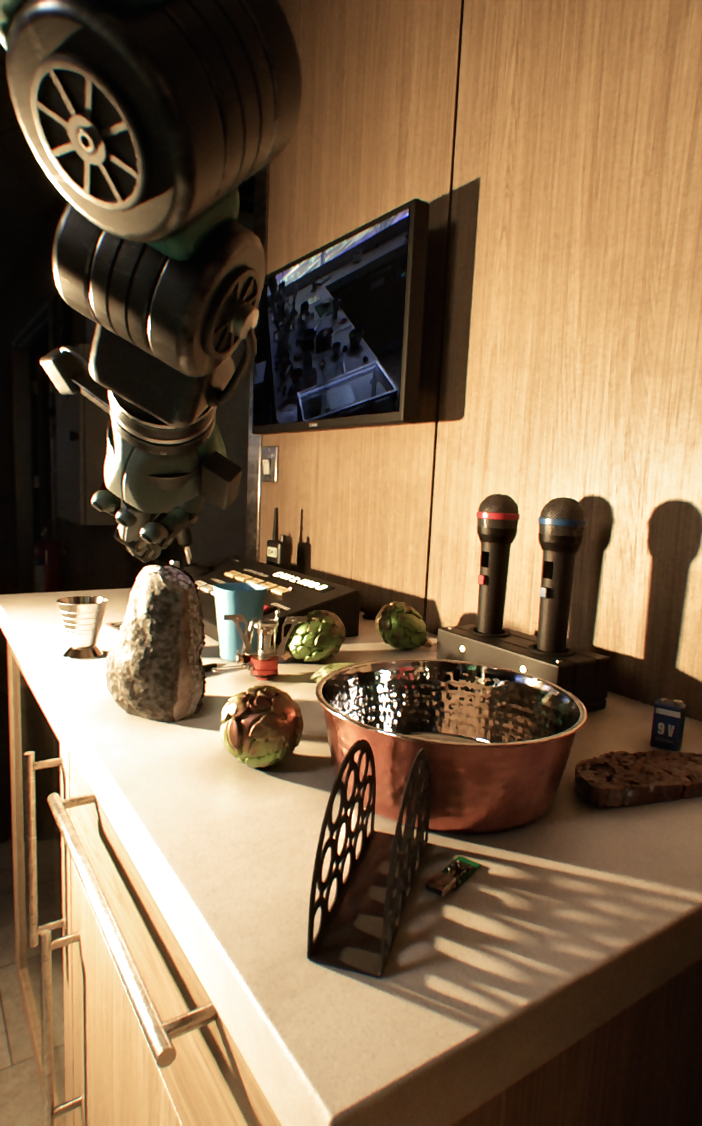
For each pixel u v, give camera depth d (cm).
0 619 116.9
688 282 73.3
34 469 661.5
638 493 79.3
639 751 60.0
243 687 78.2
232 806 49.8
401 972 33.7
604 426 82.8
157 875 43.5
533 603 93.4
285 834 46.2
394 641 97.6
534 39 89.4
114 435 39.7
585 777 53.9
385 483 121.2
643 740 67.2
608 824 49.8
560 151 86.6
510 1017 31.2
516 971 34.1
